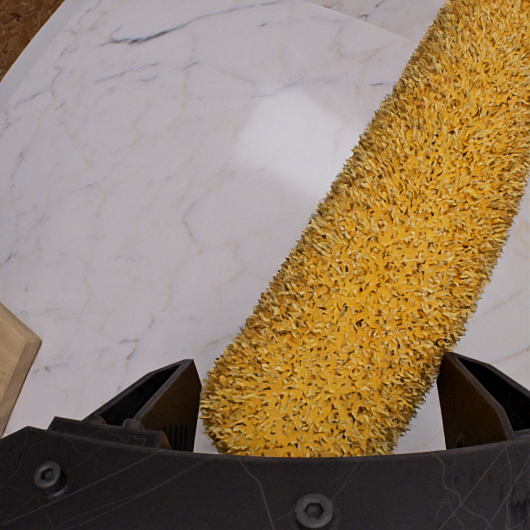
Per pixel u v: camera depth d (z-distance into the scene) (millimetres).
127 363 171
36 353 178
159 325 173
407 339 99
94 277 181
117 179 190
